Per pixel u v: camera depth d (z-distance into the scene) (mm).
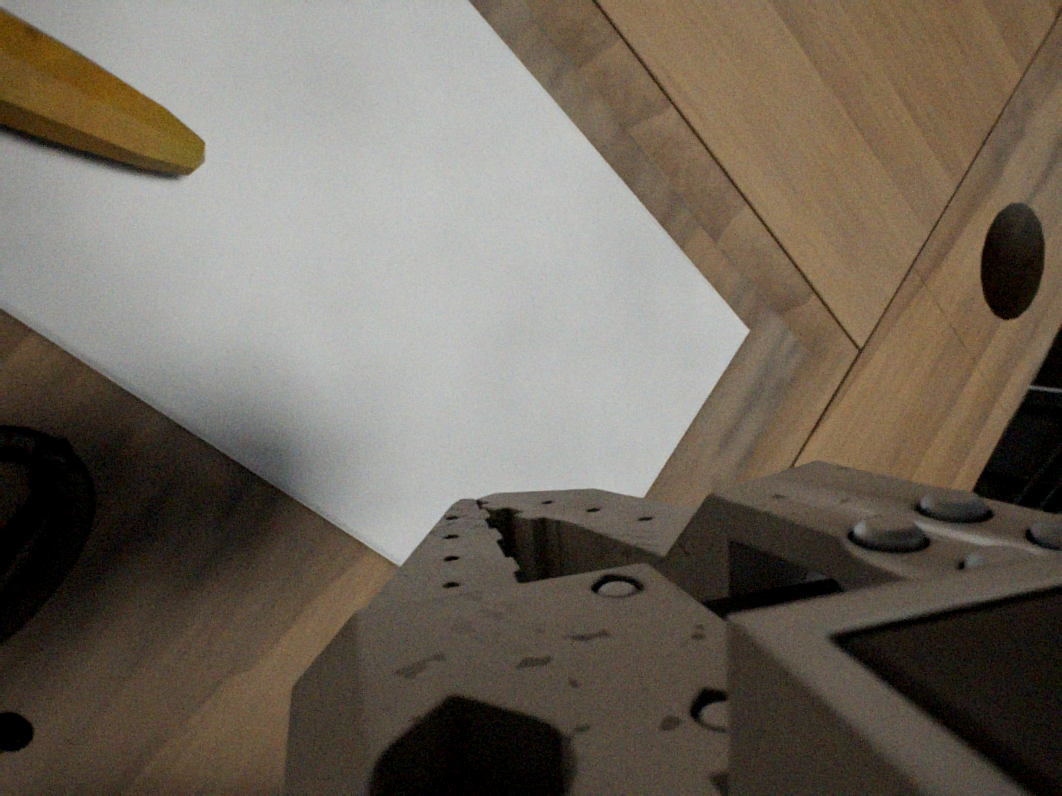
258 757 230
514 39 238
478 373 246
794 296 306
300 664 233
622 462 280
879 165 314
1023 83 356
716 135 270
